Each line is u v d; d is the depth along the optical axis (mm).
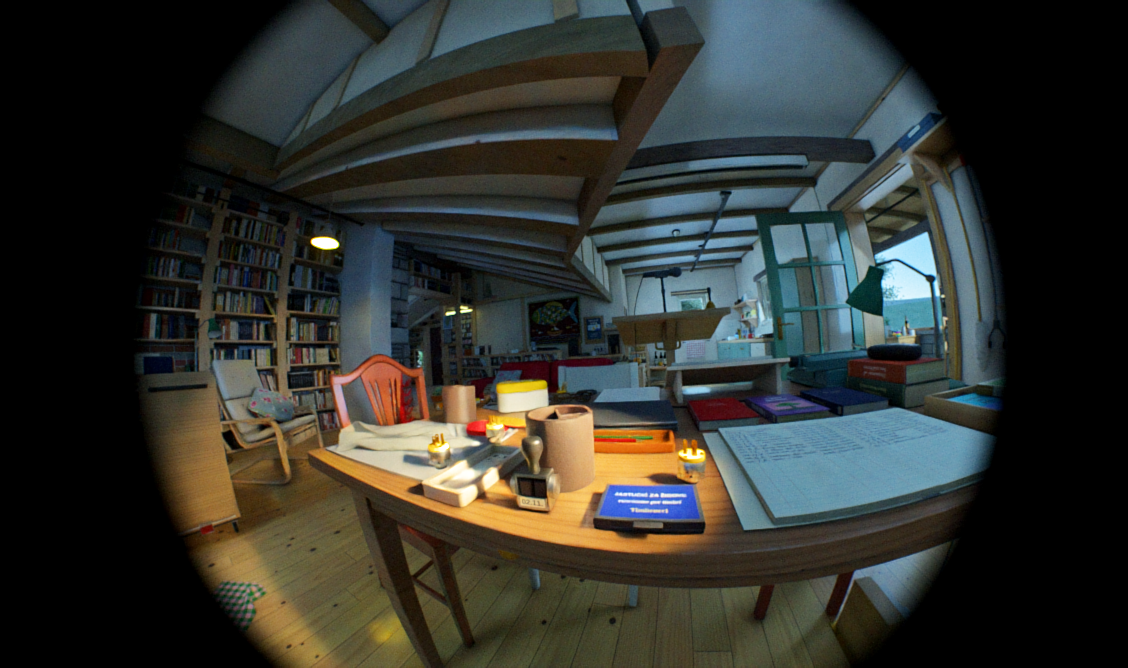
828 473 221
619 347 4922
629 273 5976
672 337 1244
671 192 2498
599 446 446
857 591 348
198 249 1410
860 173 1341
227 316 1745
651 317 1110
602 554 205
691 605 649
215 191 1475
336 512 1158
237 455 1552
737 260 4861
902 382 343
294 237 2399
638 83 466
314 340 2720
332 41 657
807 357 636
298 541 822
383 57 687
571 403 792
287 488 1274
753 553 163
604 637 578
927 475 138
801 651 349
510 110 782
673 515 222
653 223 3276
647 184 2493
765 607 510
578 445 325
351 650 409
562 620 658
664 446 411
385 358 946
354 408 2989
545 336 5721
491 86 529
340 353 3087
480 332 6280
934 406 248
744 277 4813
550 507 270
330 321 3191
